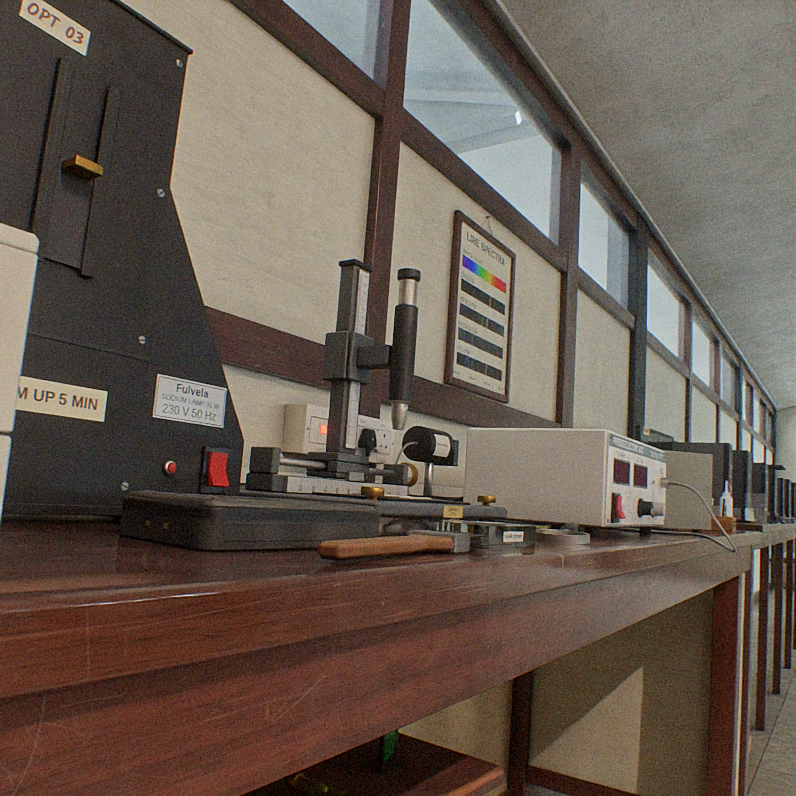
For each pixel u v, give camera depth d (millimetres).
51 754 218
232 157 1165
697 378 4431
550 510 879
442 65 2640
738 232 3576
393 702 381
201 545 367
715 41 2164
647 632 1816
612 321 2960
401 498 677
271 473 688
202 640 250
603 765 1824
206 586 255
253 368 1177
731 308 4763
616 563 675
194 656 246
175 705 259
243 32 1187
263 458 694
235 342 1139
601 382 2819
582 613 641
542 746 1923
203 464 572
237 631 264
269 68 1241
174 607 240
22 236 236
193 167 1096
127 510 413
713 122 2599
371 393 1449
